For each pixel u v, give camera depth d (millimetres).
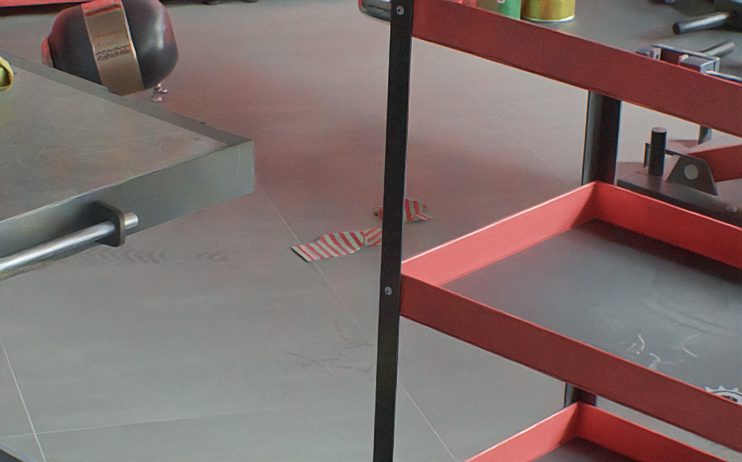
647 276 2691
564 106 4841
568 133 4681
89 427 3380
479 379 3584
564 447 2951
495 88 4937
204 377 3555
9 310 3762
